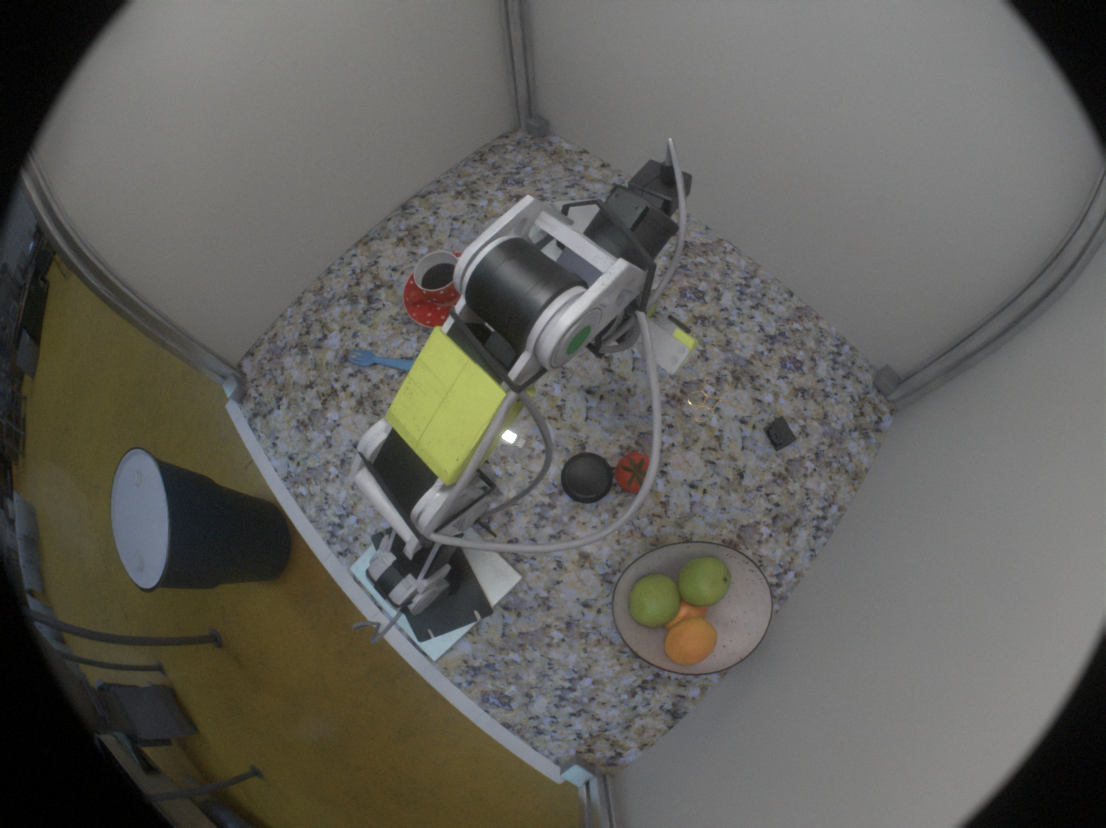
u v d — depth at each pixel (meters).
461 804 1.025
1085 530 0.085
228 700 1.088
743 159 0.622
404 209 0.845
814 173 0.538
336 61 0.477
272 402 0.710
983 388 0.406
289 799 0.908
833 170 0.506
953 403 0.481
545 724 0.537
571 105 0.798
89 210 0.236
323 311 0.769
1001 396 0.348
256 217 0.577
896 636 0.296
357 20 0.437
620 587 0.525
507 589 0.600
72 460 1.410
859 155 0.449
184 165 0.382
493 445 0.295
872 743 0.196
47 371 1.695
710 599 0.494
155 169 0.333
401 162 0.762
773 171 0.596
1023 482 0.231
